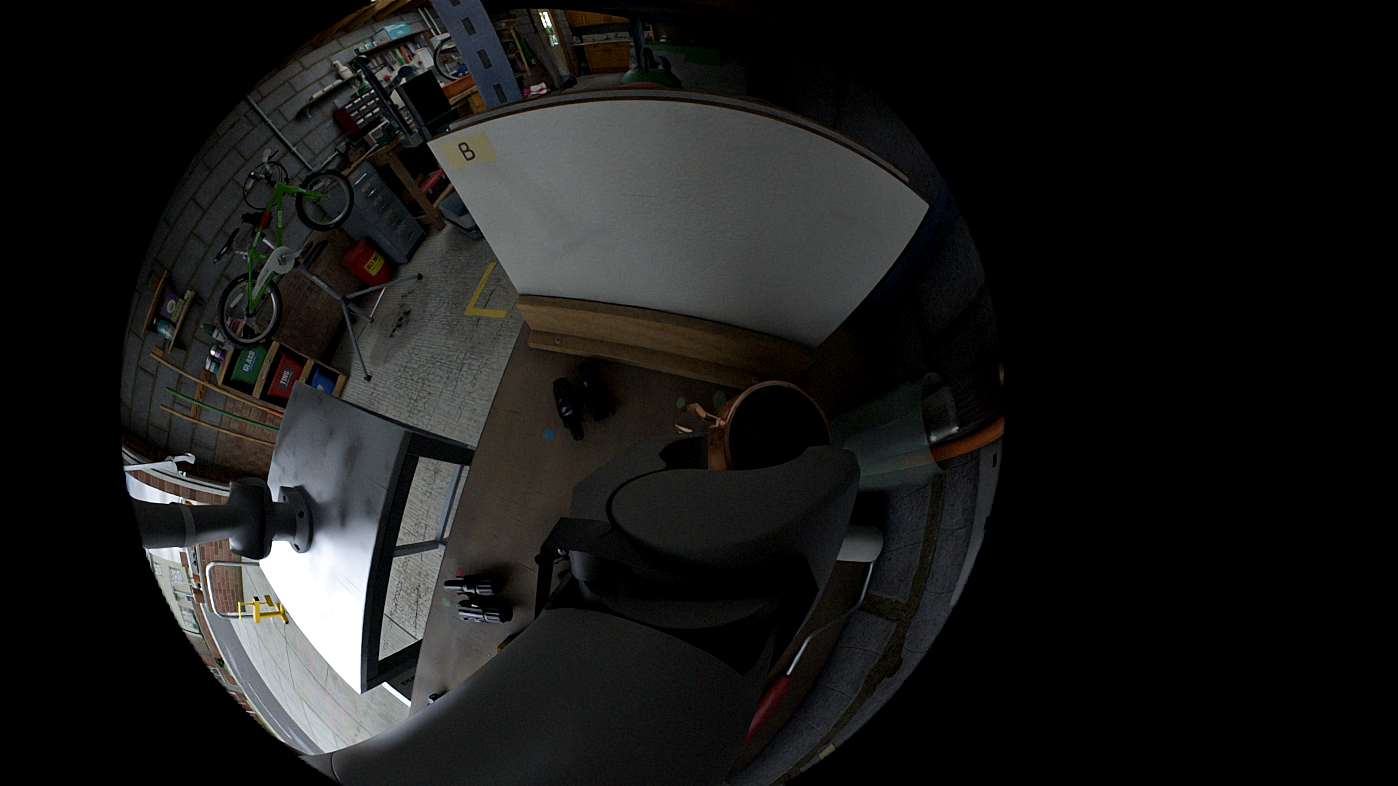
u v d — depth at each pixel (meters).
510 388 0.297
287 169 0.896
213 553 1.239
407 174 1.457
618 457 0.109
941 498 0.072
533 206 0.152
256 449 1.301
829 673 0.104
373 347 1.735
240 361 0.928
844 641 0.116
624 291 0.211
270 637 1.228
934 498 0.082
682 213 0.125
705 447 0.146
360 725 0.809
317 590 0.269
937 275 0.079
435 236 1.995
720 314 0.194
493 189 0.143
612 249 0.171
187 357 0.668
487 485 0.270
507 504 0.259
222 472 0.973
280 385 1.231
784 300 0.149
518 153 0.114
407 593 1.131
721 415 0.166
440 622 0.233
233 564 1.056
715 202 0.110
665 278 0.181
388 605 1.128
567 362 0.290
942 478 0.077
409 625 1.069
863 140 0.110
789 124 0.051
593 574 0.060
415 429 0.789
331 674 1.013
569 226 0.162
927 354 0.113
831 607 0.143
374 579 0.268
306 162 0.995
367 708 0.882
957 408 0.053
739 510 0.057
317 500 0.315
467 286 1.653
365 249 1.632
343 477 0.312
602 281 0.208
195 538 0.091
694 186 0.106
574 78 3.089
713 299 0.182
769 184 0.085
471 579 0.227
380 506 0.282
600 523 0.064
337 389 1.632
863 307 0.198
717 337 0.202
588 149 0.104
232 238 0.532
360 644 0.229
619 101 0.075
